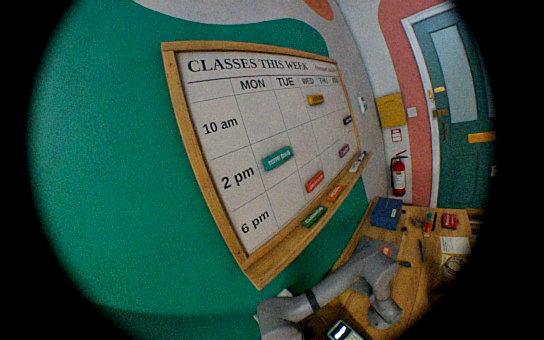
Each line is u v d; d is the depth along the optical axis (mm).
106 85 189
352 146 701
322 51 663
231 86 335
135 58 222
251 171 344
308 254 455
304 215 424
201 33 309
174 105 251
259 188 351
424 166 976
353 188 704
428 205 967
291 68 471
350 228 672
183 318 199
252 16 414
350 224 672
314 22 680
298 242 338
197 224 269
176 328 181
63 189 128
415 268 338
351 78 869
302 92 489
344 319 305
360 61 1139
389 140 1229
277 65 433
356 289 394
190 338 188
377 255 197
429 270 289
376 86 1187
